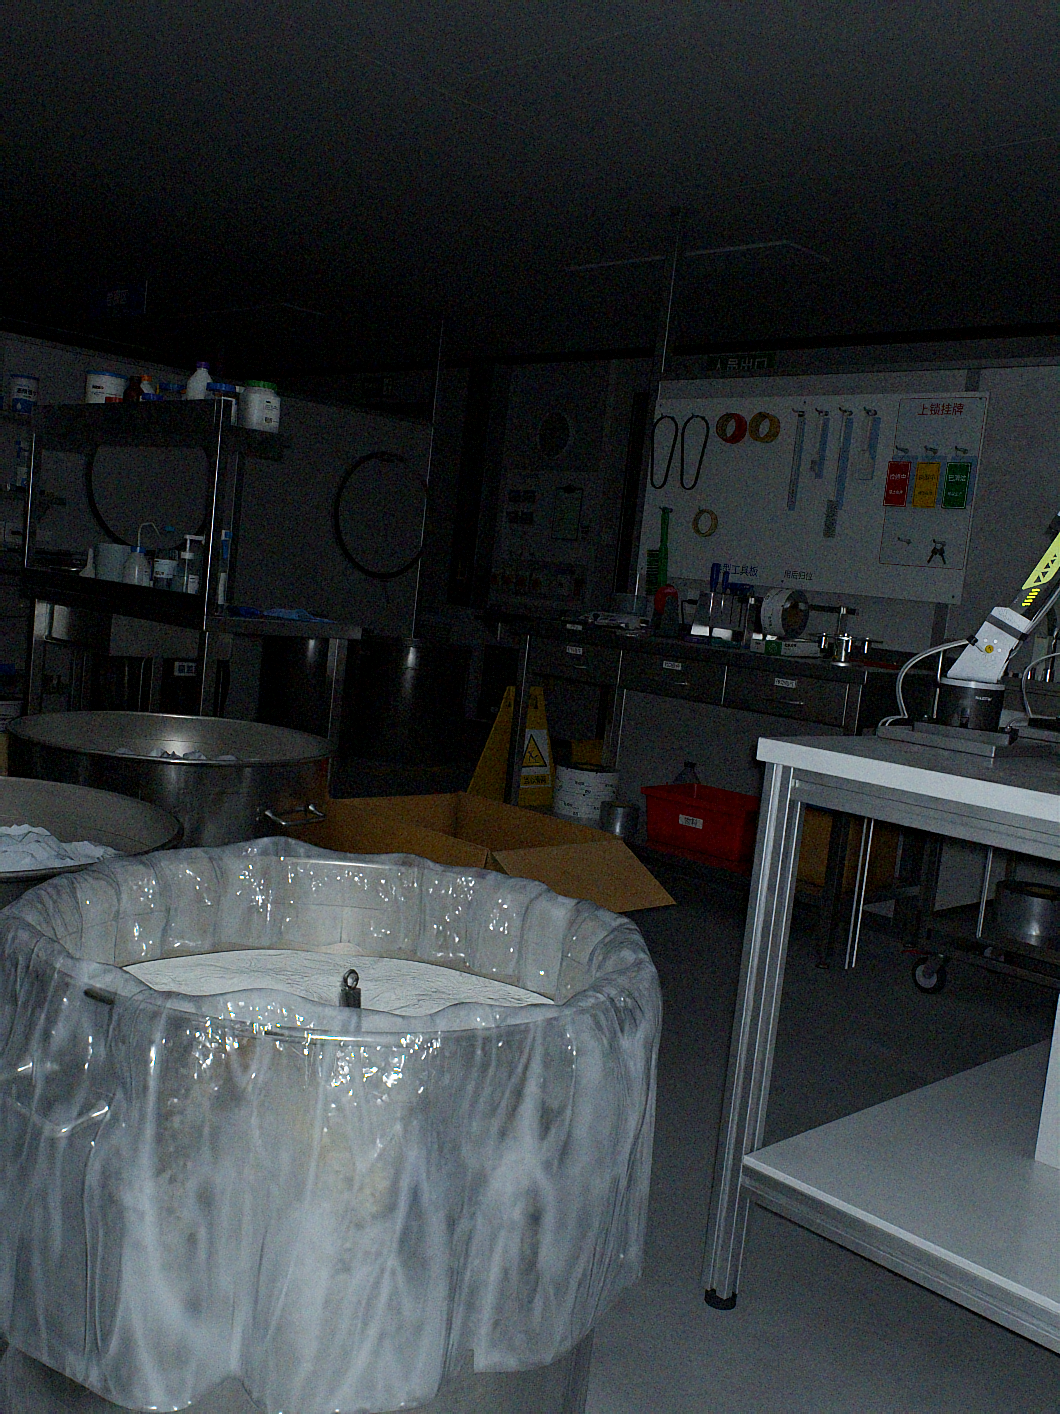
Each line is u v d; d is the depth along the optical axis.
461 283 6.497
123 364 5.986
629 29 3.347
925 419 4.096
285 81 3.976
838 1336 1.842
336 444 6.863
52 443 4.071
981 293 5.605
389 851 2.769
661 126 4.015
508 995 1.634
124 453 6.051
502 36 3.473
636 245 5.429
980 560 3.981
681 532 4.768
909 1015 3.374
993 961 3.407
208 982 1.562
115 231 6.181
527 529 8.382
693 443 4.732
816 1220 1.760
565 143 4.264
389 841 2.775
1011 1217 1.739
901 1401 1.705
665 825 4.256
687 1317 1.849
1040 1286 1.564
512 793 4.605
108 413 3.685
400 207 5.238
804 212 4.730
